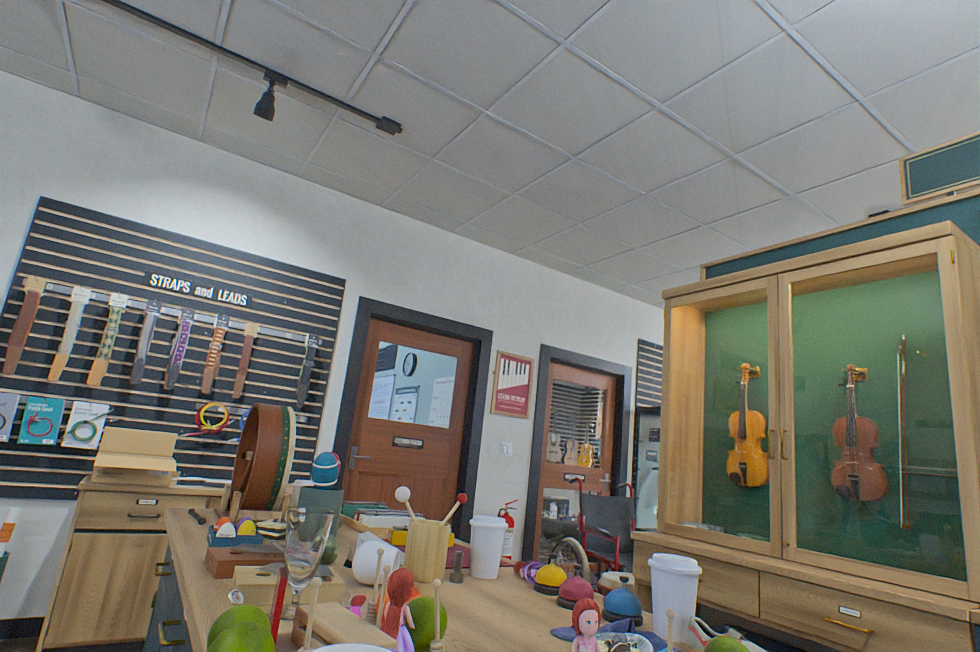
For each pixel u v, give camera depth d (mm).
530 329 4658
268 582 903
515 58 2375
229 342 3300
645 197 3449
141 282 3070
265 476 1565
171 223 3211
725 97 2472
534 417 4545
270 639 587
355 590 1035
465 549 1588
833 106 2453
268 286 3459
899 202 3178
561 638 880
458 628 878
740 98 2468
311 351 3451
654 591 973
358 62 2510
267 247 3505
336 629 684
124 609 2497
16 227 2805
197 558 1148
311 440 3484
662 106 2573
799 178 3048
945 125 2493
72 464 2793
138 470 2645
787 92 2397
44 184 2894
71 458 2794
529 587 1217
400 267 4030
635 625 997
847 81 2292
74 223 2930
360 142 3178
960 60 2123
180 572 1069
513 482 4349
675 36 2160
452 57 2410
